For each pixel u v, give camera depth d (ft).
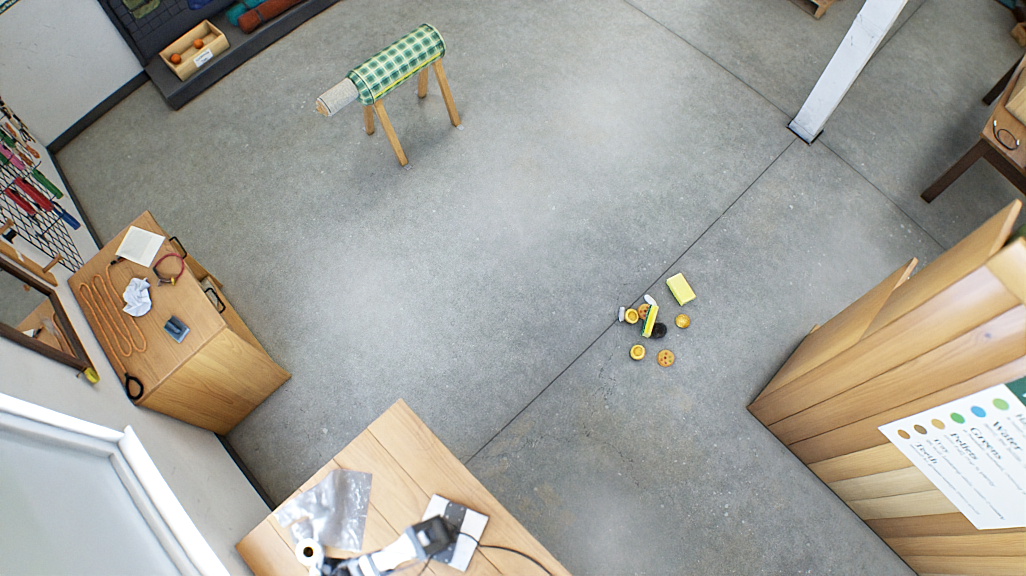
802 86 11.803
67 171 10.956
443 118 11.284
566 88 11.595
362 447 6.372
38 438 4.386
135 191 10.716
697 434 9.030
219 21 11.820
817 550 8.300
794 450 8.743
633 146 11.061
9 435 4.058
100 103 11.258
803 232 10.410
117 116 11.495
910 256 10.260
